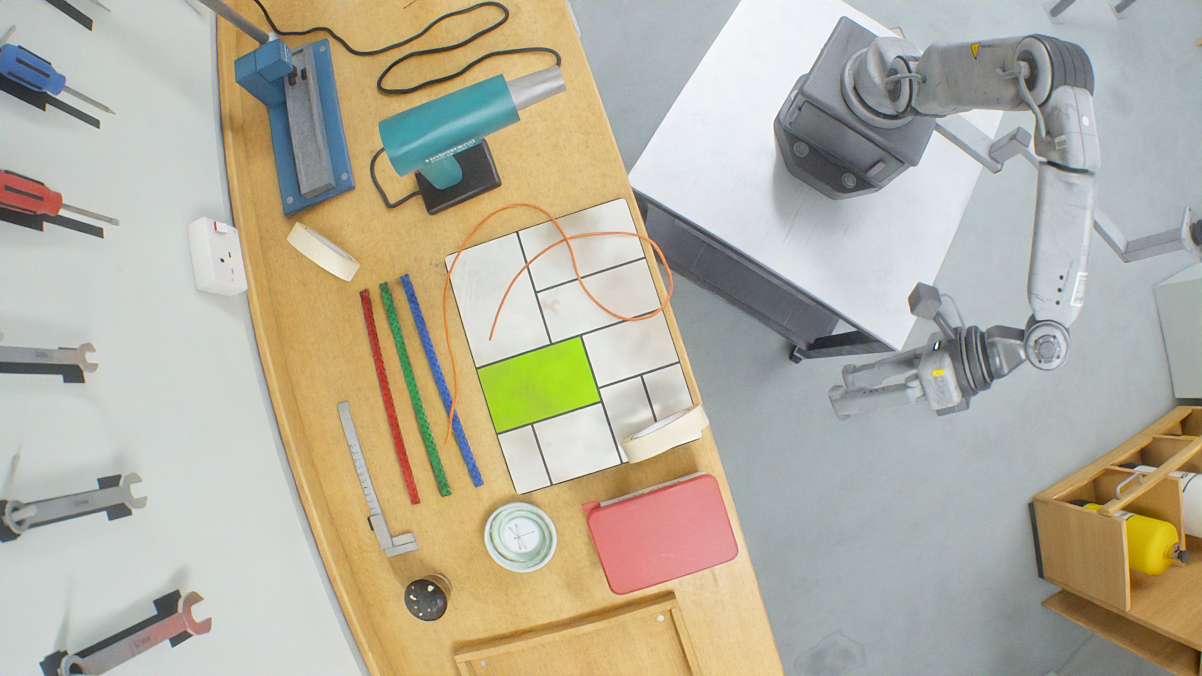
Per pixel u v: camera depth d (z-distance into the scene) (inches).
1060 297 19.93
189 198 28.15
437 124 27.46
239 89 36.26
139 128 23.97
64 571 13.62
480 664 34.26
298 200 35.46
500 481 35.08
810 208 43.44
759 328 71.03
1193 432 65.43
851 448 70.32
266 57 31.22
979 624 69.03
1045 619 68.95
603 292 35.48
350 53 36.45
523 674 34.23
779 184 43.53
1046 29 73.38
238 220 33.81
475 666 34.25
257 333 33.46
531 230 35.66
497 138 36.10
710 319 71.08
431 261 35.72
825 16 44.27
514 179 35.96
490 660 34.27
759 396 70.64
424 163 28.55
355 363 35.42
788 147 41.90
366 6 36.64
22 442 13.50
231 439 27.06
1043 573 67.85
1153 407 70.44
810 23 44.22
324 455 35.13
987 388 22.66
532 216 35.85
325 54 35.97
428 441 34.65
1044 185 19.03
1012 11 73.47
